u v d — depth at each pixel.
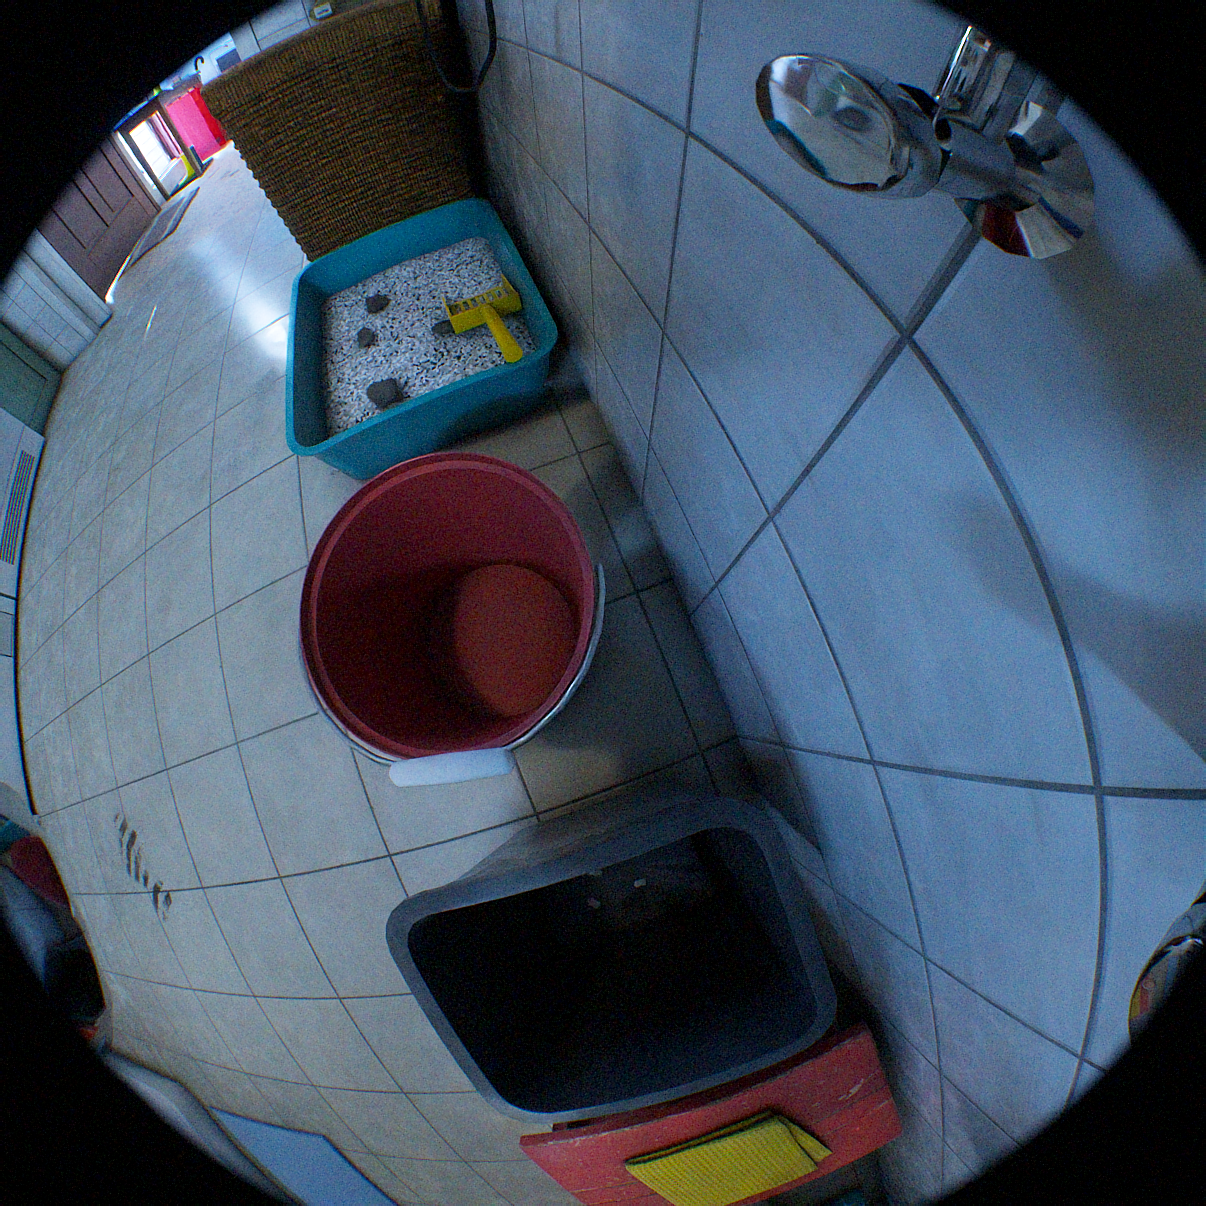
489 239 0.626
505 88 0.303
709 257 0.189
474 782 0.507
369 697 0.368
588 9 0.113
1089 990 0.062
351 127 0.377
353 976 0.440
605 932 0.461
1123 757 0.069
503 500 0.406
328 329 0.608
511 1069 0.229
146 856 0.457
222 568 0.567
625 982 0.357
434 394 0.472
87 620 0.550
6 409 0.491
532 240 0.538
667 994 0.318
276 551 0.571
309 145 0.370
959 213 0.066
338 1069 0.390
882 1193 0.260
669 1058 0.233
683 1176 0.194
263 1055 0.379
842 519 0.187
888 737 0.203
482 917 0.338
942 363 0.101
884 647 0.187
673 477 0.404
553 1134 0.231
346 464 0.528
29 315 0.448
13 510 0.545
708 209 0.166
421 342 0.585
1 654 0.490
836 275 0.122
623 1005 0.319
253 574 0.564
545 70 0.206
